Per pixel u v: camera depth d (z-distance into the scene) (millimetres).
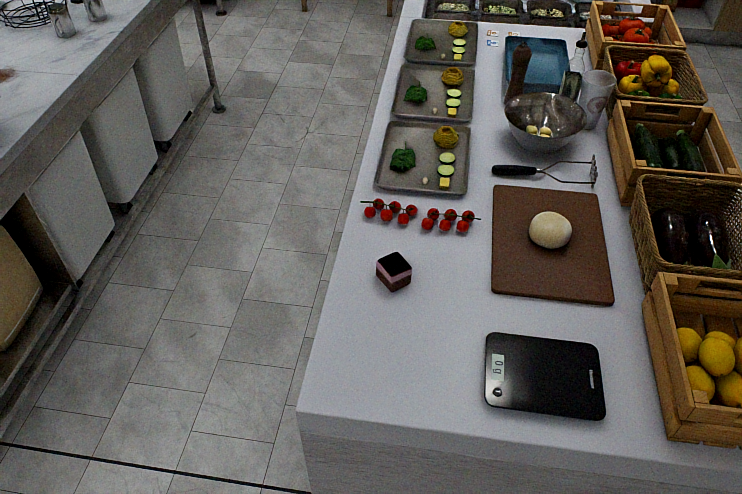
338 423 1118
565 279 1308
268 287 2528
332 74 3733
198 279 2564
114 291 2522
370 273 1344
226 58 3892
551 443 1059
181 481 1953
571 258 1351
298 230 2766
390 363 1179
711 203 1398
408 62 1996
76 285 2474
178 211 2866
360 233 1433
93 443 2048
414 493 1294
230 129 3334
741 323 1220
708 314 1226
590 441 1060
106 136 2508
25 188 1900
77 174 2333
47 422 2104
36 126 1861
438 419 1094
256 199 2920
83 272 2459
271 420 2102
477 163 1615
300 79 3696
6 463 2000
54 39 2232
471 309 1270
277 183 3003
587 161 1616
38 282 2185
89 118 2416
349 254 1386
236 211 2861
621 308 1266
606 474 1100
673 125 1622
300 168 3084
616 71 1796
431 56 2016
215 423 2096
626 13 2037
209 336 2356
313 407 1114
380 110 1798
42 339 2354
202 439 2055
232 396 2169
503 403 1095
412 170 1593
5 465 1995
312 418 1120
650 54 1810
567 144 1670
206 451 2024
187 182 3017
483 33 2134
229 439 2054
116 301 2484
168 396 2172
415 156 1635
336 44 4004
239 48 3983
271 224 2796
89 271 2603
